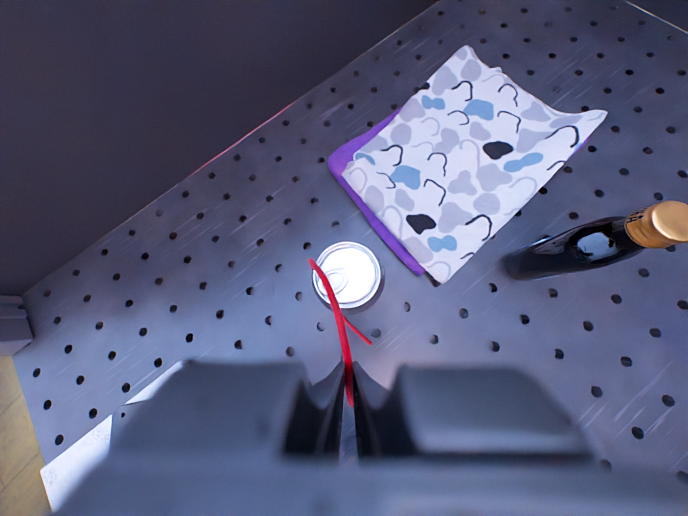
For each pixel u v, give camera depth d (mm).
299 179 350
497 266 284
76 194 281
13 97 197
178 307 308
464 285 282
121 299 318
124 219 345
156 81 249
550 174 272
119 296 320
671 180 292
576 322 261
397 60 381
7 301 316
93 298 322
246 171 352
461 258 272
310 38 316
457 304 278
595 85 336
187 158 336
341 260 181
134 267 329
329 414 60
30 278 323
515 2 390
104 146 263
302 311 292
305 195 333
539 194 302
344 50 363
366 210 302
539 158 278
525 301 272
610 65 342
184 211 345
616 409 238
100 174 282
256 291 304
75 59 203
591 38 357
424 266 276
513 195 282
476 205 288
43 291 332
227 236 328
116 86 232
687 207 148
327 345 279
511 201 280
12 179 235
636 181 295
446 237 279
